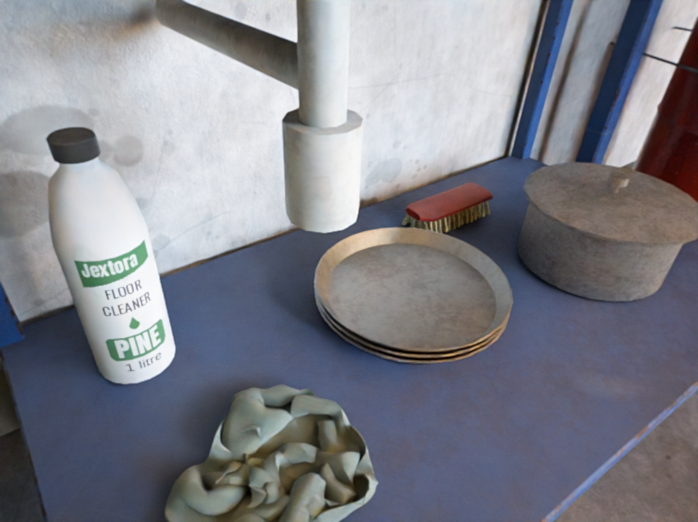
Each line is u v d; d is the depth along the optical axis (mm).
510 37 922
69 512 453
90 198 439
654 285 698
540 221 709
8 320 593
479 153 1042
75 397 550
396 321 627
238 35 415
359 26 725
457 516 459
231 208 750
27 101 536
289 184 389
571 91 1126
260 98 689
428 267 719
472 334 614
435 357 571
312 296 693
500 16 881
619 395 575
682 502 671
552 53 943
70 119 567
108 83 572
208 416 534
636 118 1373
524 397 567
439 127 930
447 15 810
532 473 495
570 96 1133
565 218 663
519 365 605
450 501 470
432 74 854
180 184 683
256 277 722
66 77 546
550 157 1215
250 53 401
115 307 496
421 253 746
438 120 919
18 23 501
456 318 635
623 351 630
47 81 538
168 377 574
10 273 613
